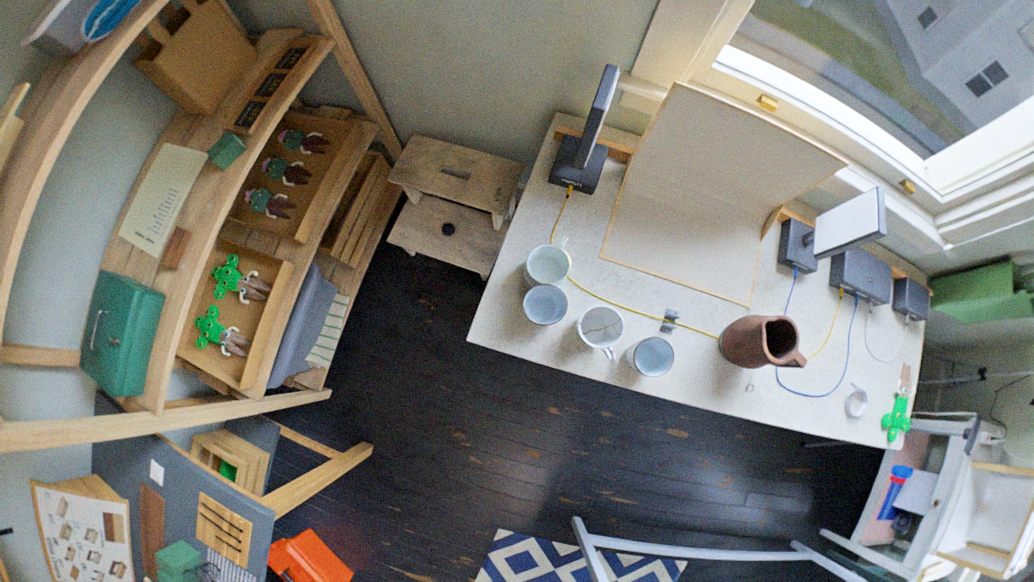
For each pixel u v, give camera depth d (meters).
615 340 0.749
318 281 1.195
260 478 1.181
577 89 0.857
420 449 1.488
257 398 0.994
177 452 0.677
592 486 1.464
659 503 1.447
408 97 1.089
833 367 0.828
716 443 1.495
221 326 1.008
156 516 0.607
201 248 0.644
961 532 0.660
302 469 1.455
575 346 0.837
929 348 1.445
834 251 0.702
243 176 0.684
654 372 0.775
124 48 0.282
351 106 1.218
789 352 0.676
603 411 1.523
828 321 0.850
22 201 0.224
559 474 1.474
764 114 0.724
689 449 1.491
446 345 1.566
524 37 0.723
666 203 0.894
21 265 0.395
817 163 0.614
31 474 0.387
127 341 0.528
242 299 1.023
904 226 0.754
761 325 0.666
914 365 0.826
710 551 1.212
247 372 0.955
